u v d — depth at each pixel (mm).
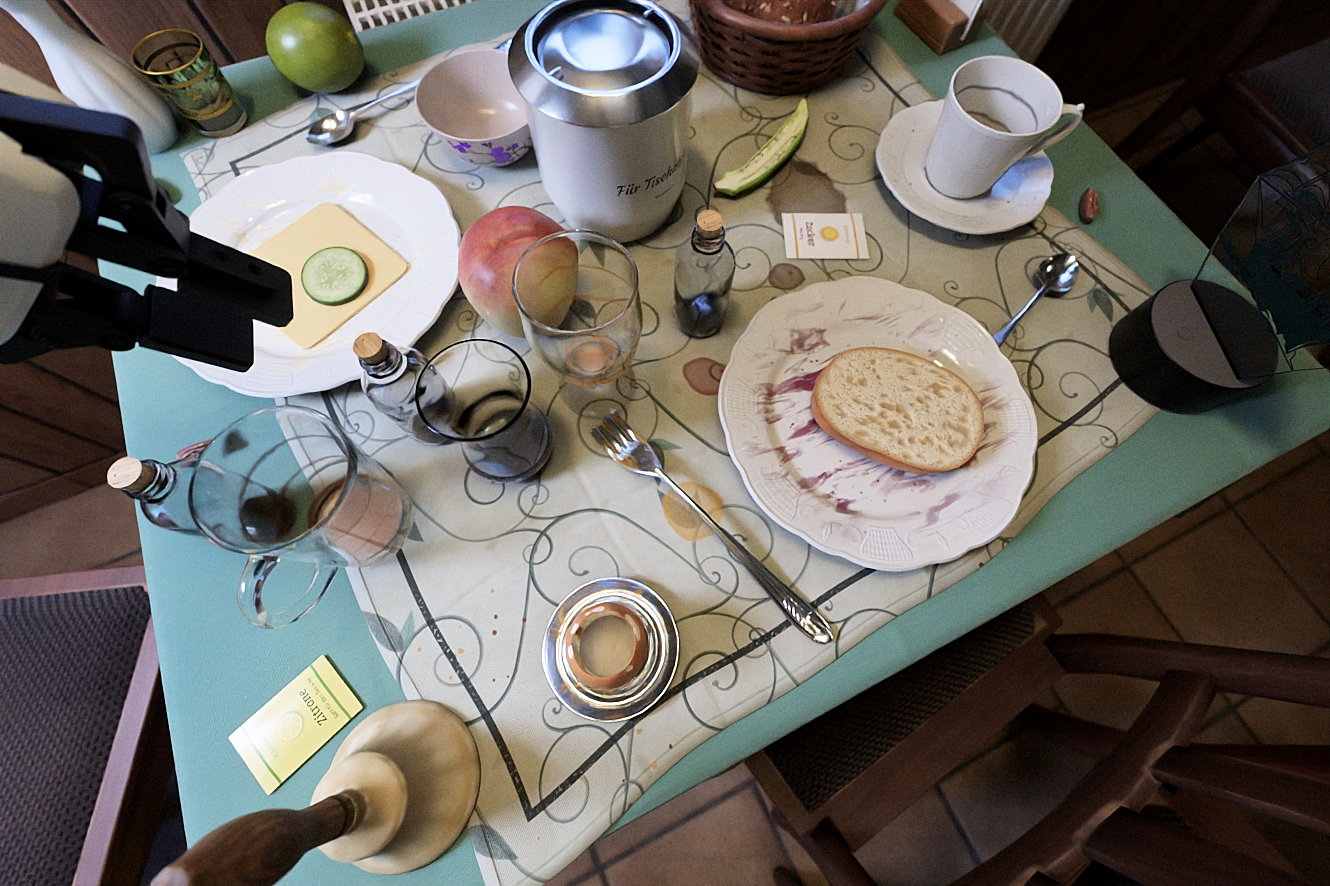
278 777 312
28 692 570
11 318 206
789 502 361
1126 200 484
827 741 578
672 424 396
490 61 460
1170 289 401
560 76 343
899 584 361
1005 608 360
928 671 604
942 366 411
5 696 567
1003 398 392
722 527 358
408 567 356
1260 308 359
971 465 382
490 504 372
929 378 382
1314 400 419
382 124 489
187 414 389
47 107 178
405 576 354
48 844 529
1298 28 1030
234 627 341
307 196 445
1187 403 397
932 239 462
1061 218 473
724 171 481
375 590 350
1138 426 406
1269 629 1090
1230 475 396
